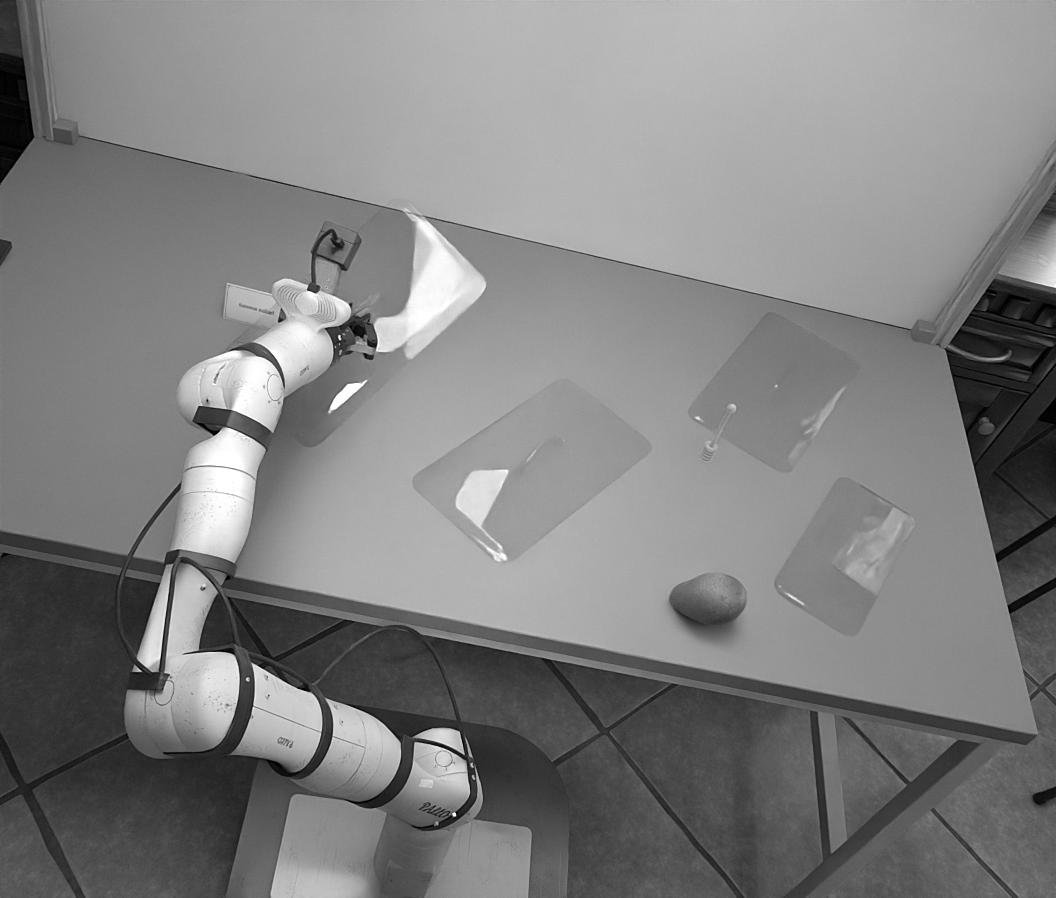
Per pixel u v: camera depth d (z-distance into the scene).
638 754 2.084
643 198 1.744
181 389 1.112
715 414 1.647
